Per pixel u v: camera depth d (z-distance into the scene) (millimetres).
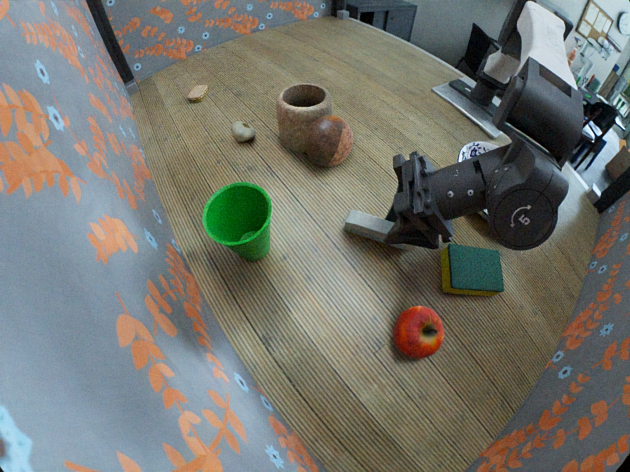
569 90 126
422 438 244
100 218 156
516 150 153
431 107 542
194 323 237
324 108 388
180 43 645
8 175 60
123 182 253
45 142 103
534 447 146
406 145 475
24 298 52
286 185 429
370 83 582
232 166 451
